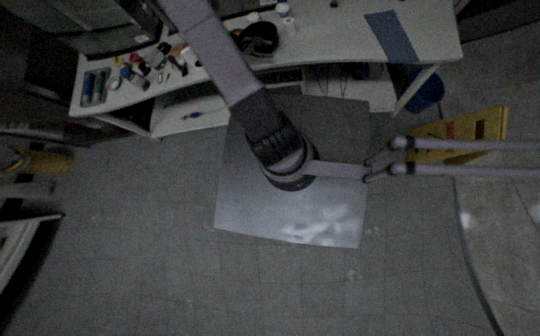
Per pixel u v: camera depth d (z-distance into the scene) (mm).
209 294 1341
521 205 1100
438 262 1116
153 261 1465
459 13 1098
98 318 1461
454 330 1047
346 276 1219
